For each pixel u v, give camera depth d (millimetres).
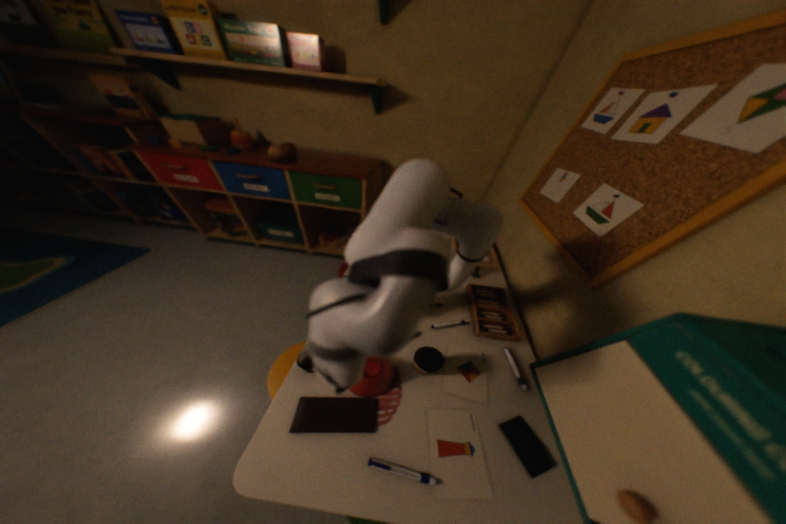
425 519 341
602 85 594
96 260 1345
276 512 620
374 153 1303
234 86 1124
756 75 307
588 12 779
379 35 907
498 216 312
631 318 398
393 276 192
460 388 504
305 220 1360
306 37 861
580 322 499
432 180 243
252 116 1228
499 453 416
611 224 469
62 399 780
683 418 215
